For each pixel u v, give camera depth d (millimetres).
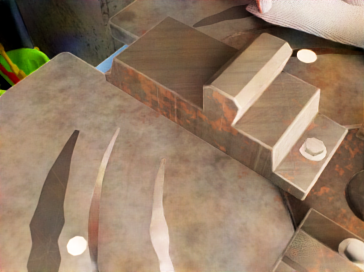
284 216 251
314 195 261
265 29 368
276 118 255
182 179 268
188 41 302
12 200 259
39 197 260
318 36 361
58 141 288
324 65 337
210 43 301
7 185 266
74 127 296
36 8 1105
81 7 947
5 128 296
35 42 1271
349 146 286
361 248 220
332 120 284
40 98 314
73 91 319
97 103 311
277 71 265
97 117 302
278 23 357
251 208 255
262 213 253
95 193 261
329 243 227
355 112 305
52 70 334
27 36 1281
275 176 257
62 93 318
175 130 294
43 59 1139
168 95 275
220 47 298
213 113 254
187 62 288
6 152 282
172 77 278
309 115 273
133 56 292
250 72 245
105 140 289
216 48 297
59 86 323
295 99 265
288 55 262
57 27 1100
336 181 268
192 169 273
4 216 252
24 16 1192
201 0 396
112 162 277
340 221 250
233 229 246
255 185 265
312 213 239
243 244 240
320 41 357
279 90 270
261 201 258
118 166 275
